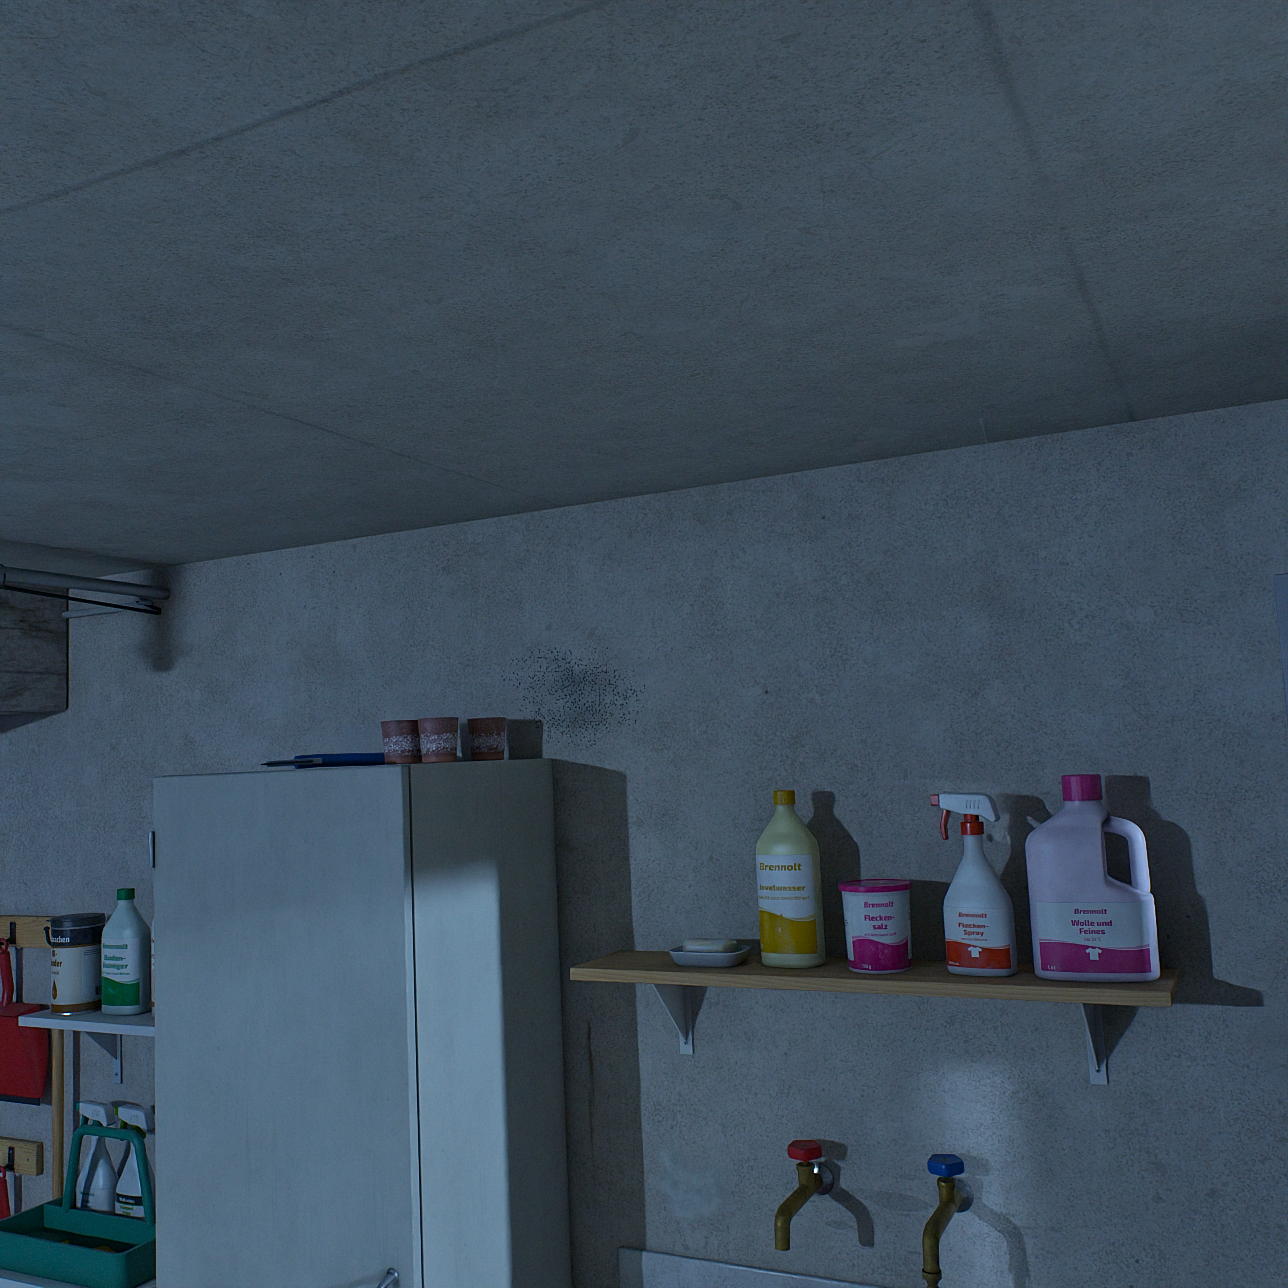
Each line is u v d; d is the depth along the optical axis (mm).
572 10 763
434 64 814
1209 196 1069
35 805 2835
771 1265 1982
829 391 1601
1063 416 1779
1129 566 1814
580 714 2210
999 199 1056
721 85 856
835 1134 1951
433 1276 1785
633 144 933
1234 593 1749
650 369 1477
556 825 2216
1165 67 859
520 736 2263
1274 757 1712
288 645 2528
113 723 2740
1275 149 988
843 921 1969
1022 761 1863
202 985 1967
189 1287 1935
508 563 2301
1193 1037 1733
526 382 1506
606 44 801
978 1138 1853
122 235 1049
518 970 2054
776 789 2035
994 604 1898
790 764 2027
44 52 781
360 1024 1823
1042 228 1120
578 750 2207
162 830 2030
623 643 2181
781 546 2061
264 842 1930
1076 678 1836
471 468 1930
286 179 963
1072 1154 1793
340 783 1871
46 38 767
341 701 2456
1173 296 1310
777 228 1094
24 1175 2766
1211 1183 1710
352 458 1835
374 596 2437
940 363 1505
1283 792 1704
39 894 2808
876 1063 1929
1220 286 1287
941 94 881
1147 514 1808
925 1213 1880
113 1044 2650
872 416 1732
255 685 2560
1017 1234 1819
